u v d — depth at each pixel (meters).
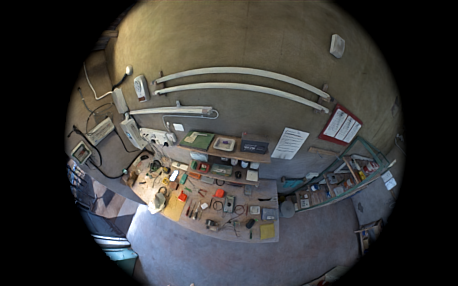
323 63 0.186
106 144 0.368
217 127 0.561
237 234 0.499
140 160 0.903
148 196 0.582
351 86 0.172
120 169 0.582
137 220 0.632
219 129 0.570
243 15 0.129
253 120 0.488
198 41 0.224
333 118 0.333
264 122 0.485
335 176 0.620
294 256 0.495
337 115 0.310
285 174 0.848
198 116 0.516
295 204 1.125
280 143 0.563
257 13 0.114
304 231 0.837
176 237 0.732
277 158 0.680
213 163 0.658
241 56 0.273
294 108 0.391
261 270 0.407
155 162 0.915
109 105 0.336
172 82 0.372
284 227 0.999
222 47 0.249
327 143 0.480
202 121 0.544
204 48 0.252
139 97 0.396
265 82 0.339
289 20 0.105
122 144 0.642
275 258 0.555
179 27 0.150
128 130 0.554
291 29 0.135
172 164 0.958
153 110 0.476
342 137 0.386
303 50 0.187
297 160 0.664
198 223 0.537
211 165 0.678
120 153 0.606
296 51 0.202
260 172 0.868
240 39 0.217
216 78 0.355
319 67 0.209
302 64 0.234
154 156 0.982
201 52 0.265
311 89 0.266
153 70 0.302
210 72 0.306
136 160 0.880
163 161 0.994
